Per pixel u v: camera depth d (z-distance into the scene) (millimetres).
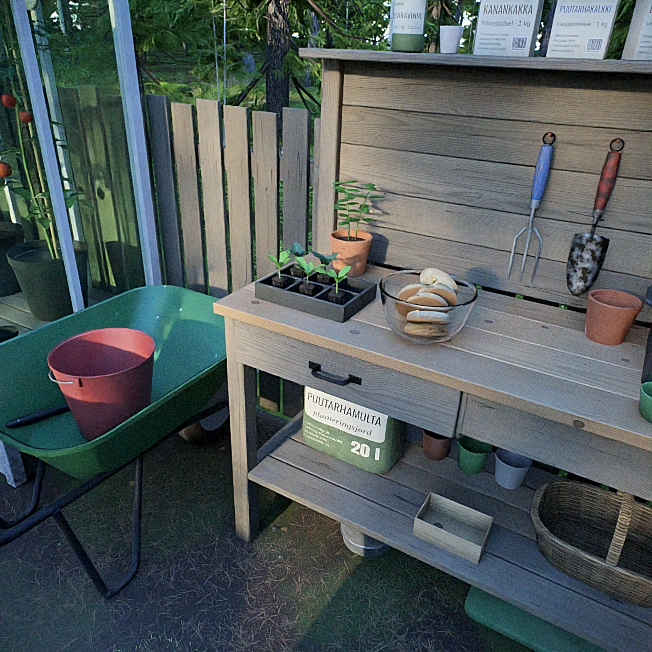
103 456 1373
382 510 1499
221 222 2043
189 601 1556
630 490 1035
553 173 1327
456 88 1364
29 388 1688
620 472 1031
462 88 1357
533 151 1331
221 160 1939
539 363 1157
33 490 1911
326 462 1662
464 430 1170
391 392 1203
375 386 1219
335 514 1482
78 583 1597
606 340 1236
